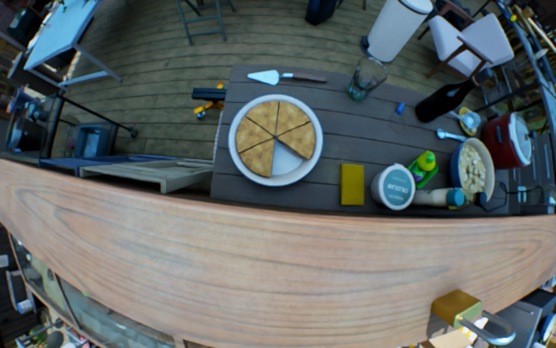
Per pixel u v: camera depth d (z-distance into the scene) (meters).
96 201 0.130
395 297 0.122
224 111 0.548
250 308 0.121
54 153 1.402
